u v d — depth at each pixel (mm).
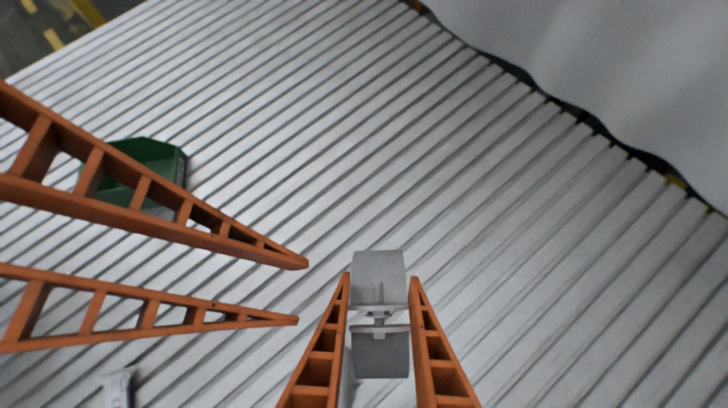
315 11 799
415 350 158
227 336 520
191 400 500
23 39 2039
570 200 559
